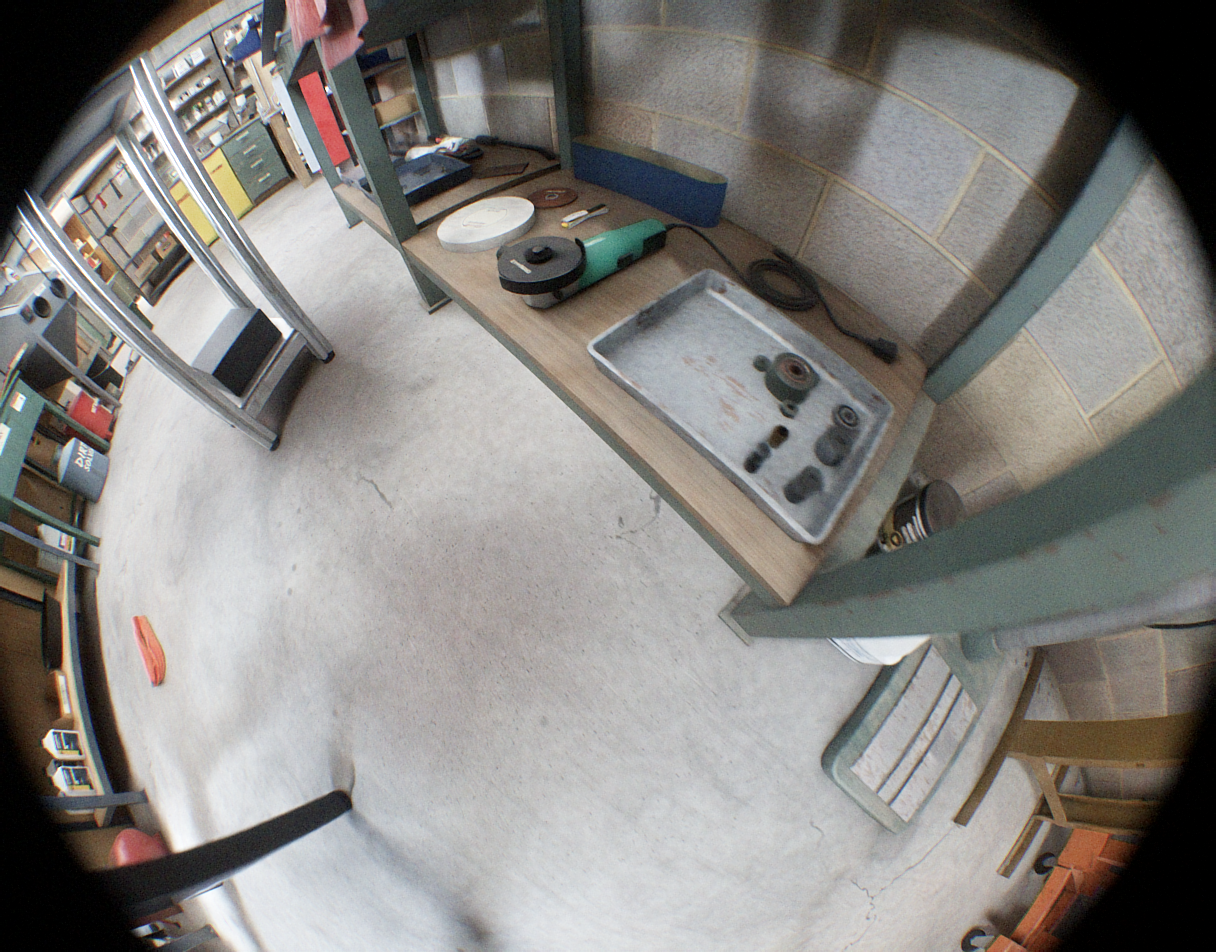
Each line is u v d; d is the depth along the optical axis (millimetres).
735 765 439
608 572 561
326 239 1065
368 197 718
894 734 386
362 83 261
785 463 385
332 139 1087
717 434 399
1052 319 212
